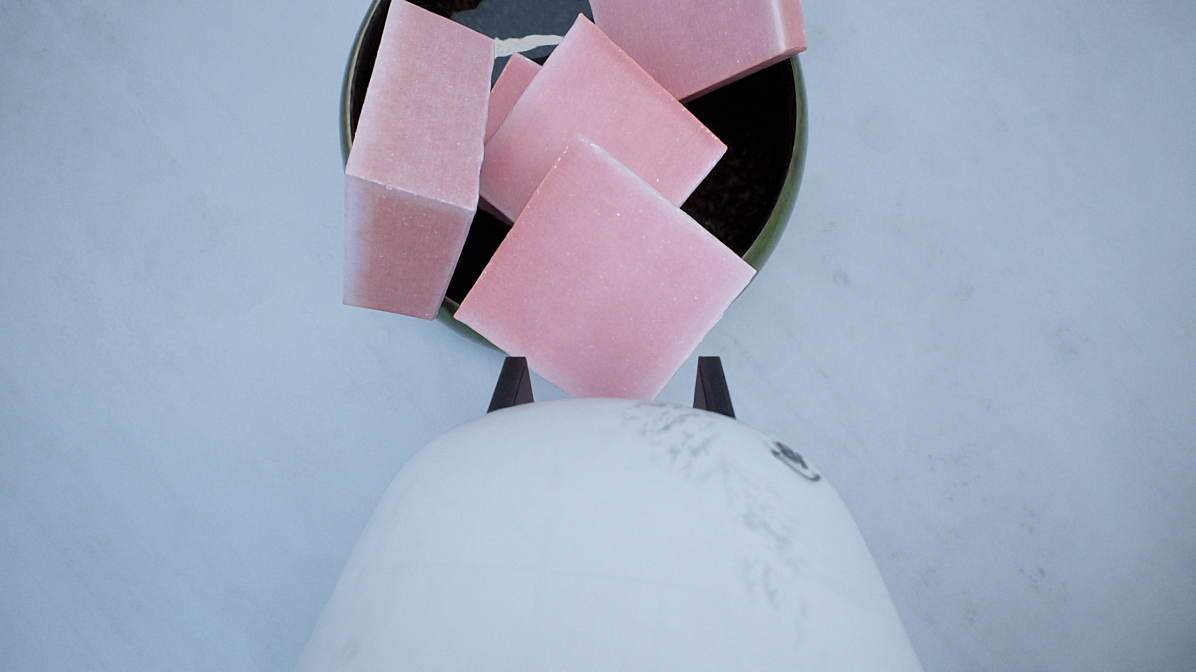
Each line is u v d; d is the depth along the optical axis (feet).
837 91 0.740
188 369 0.744
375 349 0.742
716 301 0.419
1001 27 0.739
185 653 0.739
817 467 0.734
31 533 0.743
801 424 0.735
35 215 0.748
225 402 0.743
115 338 0.745
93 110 0.749
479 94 0.381
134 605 0.741
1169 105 0.736
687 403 0.737
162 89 0.749
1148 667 0.727
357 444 0.740
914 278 0.736
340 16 0.748
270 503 0.741
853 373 0.735
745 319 0.738
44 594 0.742
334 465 0.740
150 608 0.740
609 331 0.425
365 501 0.739
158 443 0.743
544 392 0.739
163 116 0.748
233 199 0.746
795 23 0.474
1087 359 0.733
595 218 0.402
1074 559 0.730
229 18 0.749
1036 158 0.737
